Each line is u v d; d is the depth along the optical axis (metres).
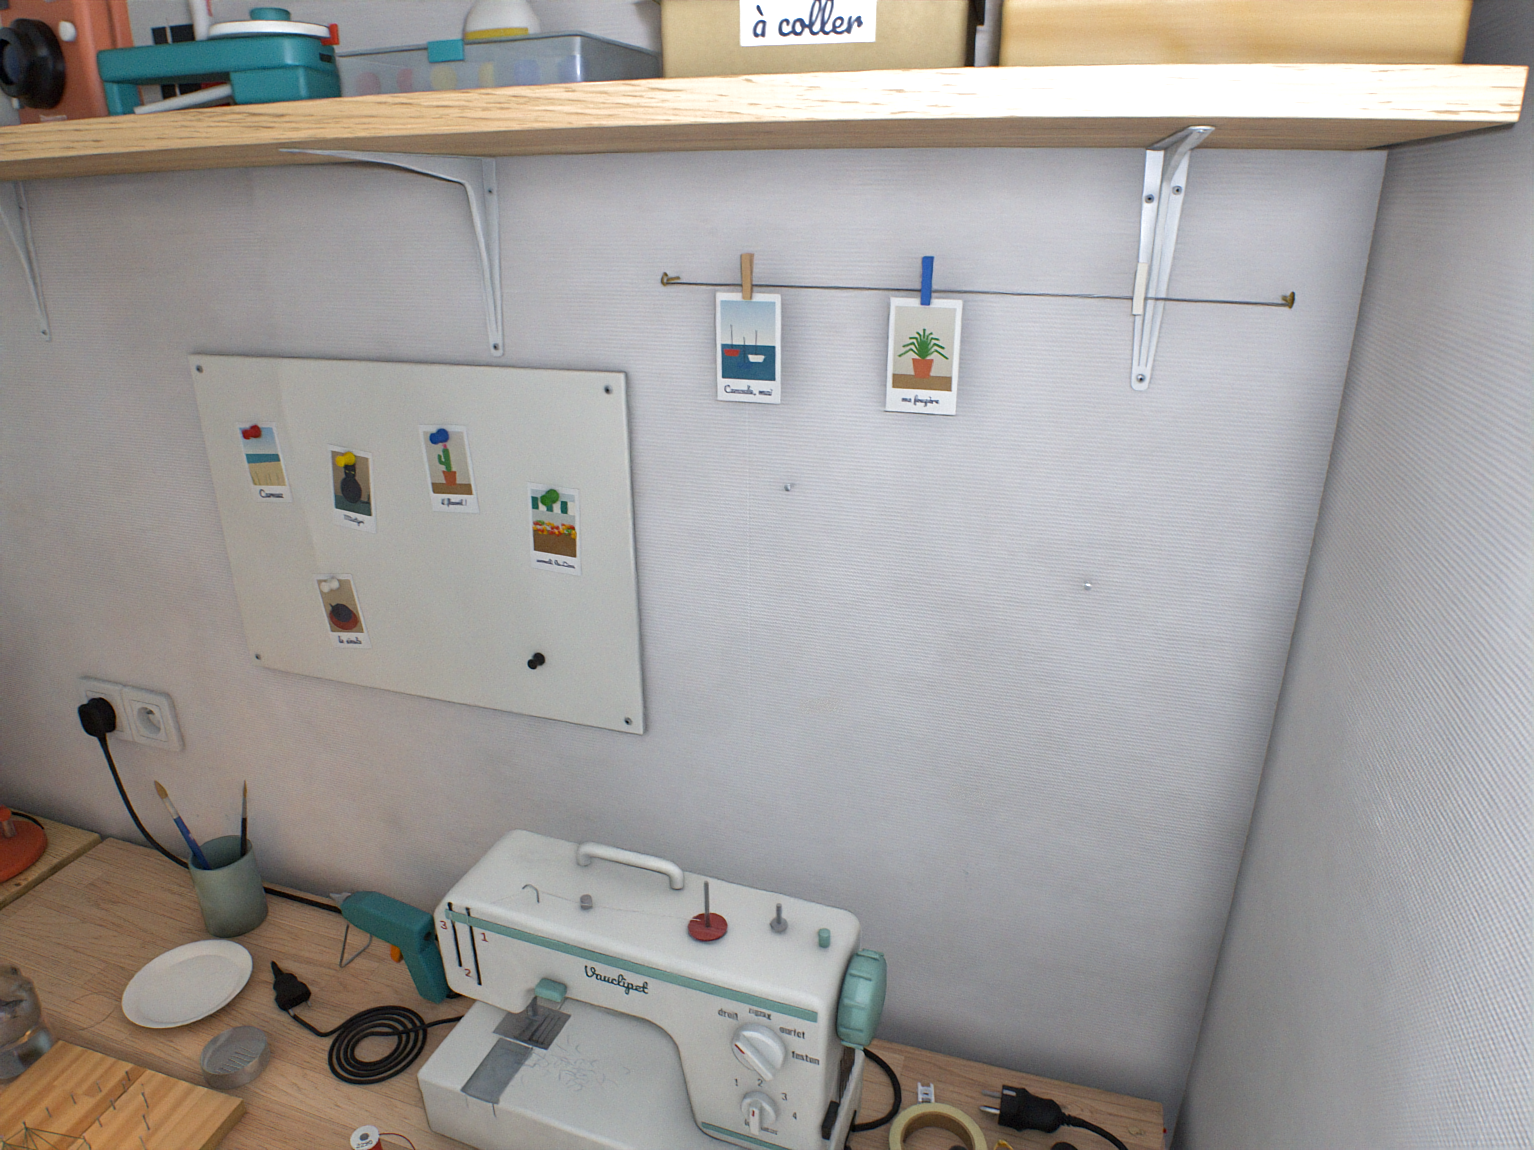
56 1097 0.897
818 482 0.824
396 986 1.070
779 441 0.822
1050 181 0.688
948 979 0.968
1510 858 0.364
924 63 0.477
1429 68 0.379
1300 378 0.682
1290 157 0.637
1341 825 0.574
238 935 1.139
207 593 1.102
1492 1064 0.353
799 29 0.484
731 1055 0.756
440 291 0.871
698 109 0.475
